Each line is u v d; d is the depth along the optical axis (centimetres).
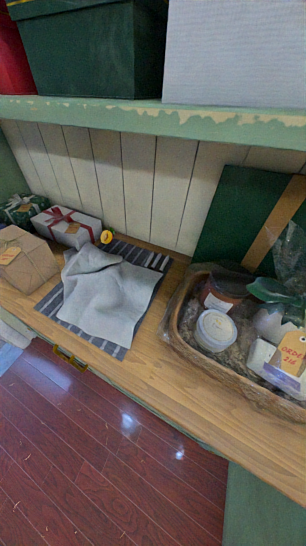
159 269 52.7
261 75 11.8
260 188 35.0
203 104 13.9
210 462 80.8
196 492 74.8
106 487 75.4
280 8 9.9
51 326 41.2
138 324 41.4
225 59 11.9
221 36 11.4
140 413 92.7
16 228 49.0
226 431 28.9
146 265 53.7
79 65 18.8
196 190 43.5
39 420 90.3
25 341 112.8
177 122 13.3
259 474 25.7
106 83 18.6
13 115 20.1
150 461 80.8
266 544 49.4
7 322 97.5
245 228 40.4
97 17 15.6
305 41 10.3
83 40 17.2
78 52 18.1
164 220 54.1
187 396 32.1
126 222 62.4
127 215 59.9
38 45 19.5
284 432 28.9
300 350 22.8
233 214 39.9
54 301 45.6
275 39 10.6
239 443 27.9
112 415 92.0
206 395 32.3
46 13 17.0
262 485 57.9
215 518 70.3
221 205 40.0
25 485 75.5
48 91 22.4
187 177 42.4
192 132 13.3
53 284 50.0
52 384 101.3
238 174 35.4
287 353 23.5
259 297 23.2
